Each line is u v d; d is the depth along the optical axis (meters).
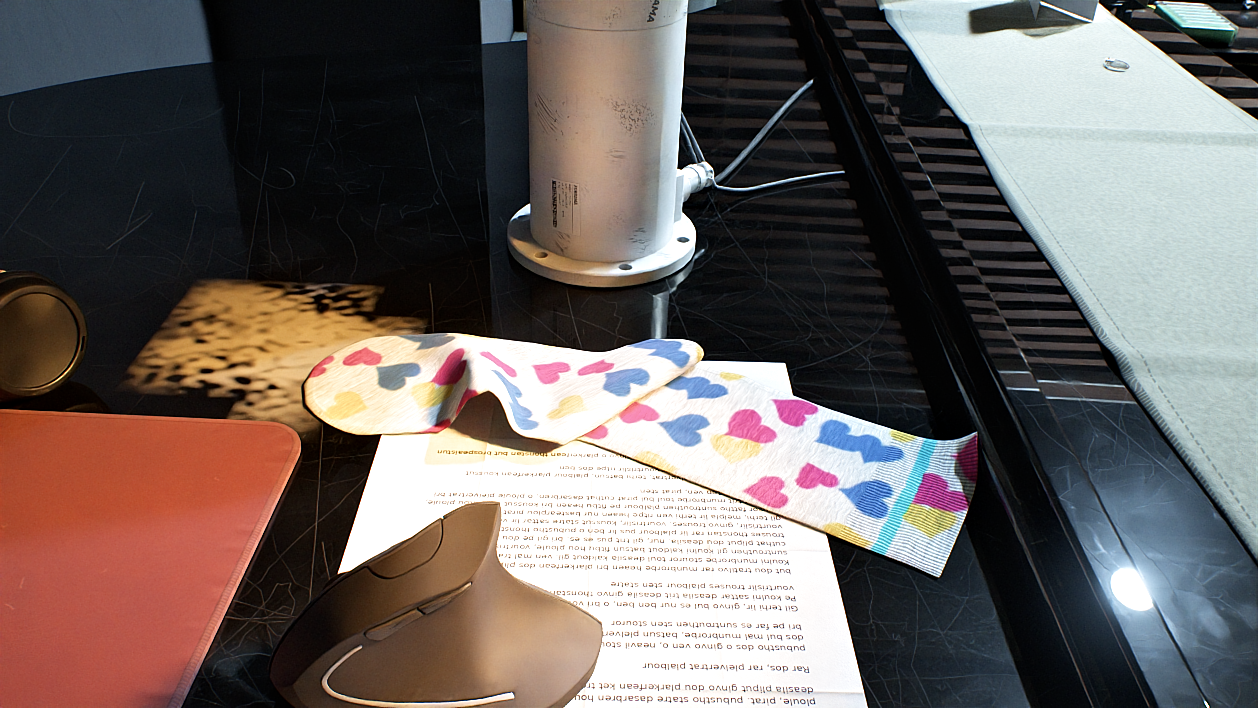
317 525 0.456
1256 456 0.480
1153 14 1.154
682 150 0.833
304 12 1.636
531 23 0.594
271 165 0.781
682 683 0.389
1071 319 0.583
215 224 0.696
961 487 0.486
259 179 0.759
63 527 0.444
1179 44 1.056
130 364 0.555
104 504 0.457
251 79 0.941
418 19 1.636
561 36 0.578
